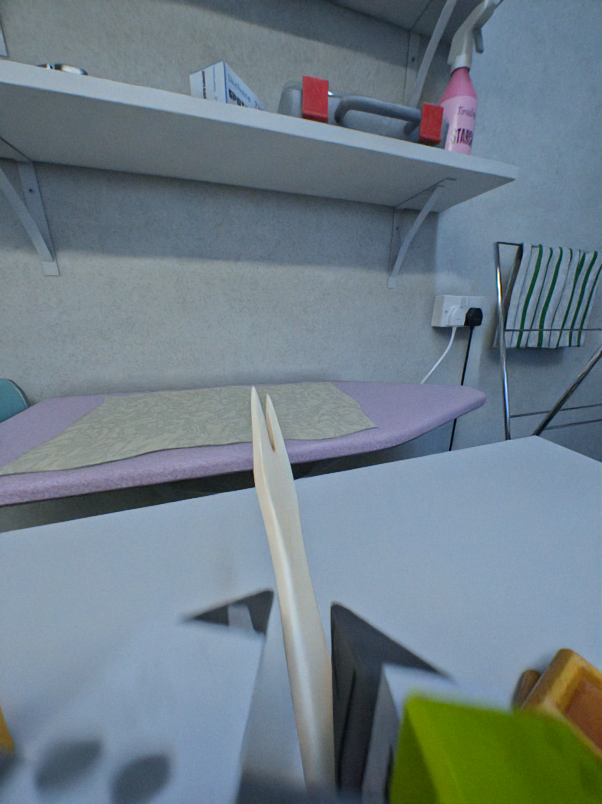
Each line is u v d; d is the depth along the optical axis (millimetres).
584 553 253
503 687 162
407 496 328
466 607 206
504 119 704
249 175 534
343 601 210
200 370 677
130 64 482
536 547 259
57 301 555
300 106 417
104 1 450
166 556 245
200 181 563
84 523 280
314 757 71
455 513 302
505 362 740
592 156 813
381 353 810
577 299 882
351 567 237
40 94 327
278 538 107
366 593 216
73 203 517
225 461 363
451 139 542
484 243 797
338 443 409
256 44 522
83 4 444
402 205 671
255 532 273
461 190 585
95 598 208
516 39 653
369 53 578
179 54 496
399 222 704
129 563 237
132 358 626
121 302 588
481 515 299
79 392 616
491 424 1042
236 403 558
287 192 614
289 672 84
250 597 95
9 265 517
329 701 83
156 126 388
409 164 483
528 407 1074
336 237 674
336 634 93
